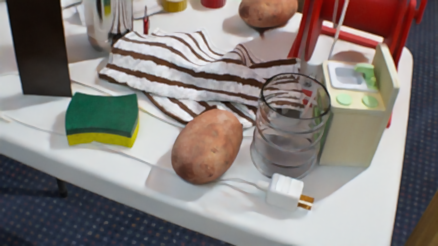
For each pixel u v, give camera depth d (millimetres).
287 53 762
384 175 598
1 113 626
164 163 591
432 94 1905
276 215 547
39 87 650
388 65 540
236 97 648
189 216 557
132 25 725
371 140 572
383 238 531
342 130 563
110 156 592
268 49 766
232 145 561
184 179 576
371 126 557
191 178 541
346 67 586
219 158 543
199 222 558
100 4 667
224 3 839
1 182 1459
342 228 539
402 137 649
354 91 560
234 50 686
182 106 657
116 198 589
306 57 653
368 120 551
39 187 1460
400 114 681
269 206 556
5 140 606
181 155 539
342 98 545
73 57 723
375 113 544
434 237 538
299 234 531
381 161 614
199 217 551
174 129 631
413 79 1965
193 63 675
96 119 596
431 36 2220
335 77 569
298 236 529
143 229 1386
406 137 1718
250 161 602
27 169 1505
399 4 585
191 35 713
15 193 1435
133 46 687
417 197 1524
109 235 1363
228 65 657
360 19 632
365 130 562
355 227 540
